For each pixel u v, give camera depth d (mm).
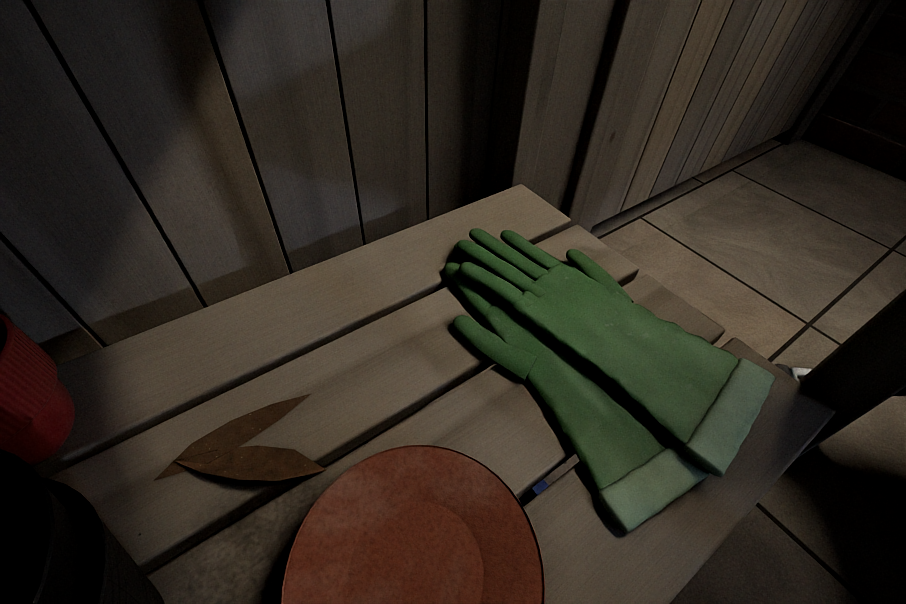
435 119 516
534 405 351
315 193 482
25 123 311
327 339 395
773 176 1188
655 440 326
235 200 434
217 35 343
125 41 313
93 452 320
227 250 463
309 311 408
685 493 308
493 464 317
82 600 168
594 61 613
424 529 273
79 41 300
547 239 494
